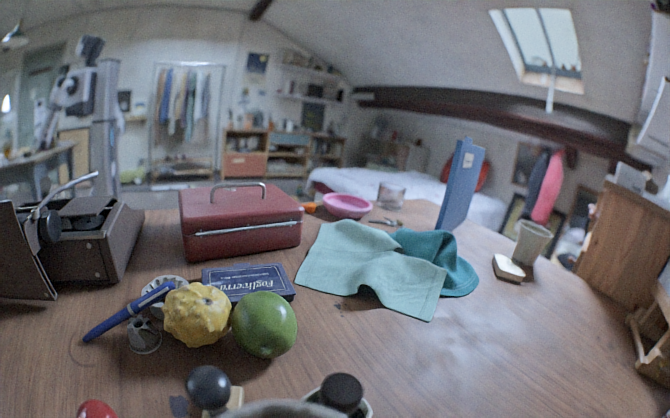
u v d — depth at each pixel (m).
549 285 0.414
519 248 0.505
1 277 0.091
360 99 4.027
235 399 0.153
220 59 2.849
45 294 0.142
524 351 0.247
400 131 4.047
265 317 0.200
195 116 2.700
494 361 0.236
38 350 0.098
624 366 0.174
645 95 0.564
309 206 0.589
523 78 1.667
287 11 2.459
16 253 0.105
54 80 1.506
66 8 0.980
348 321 0.287
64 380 0.096
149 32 2.128
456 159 0.461
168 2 2.000
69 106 0.729
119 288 0.237
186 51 2.547
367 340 0.261
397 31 2.035
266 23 2.925
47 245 0.164
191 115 2.633
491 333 0.283
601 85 0.999
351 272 0.366
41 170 0.781
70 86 0.649
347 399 0.129
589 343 0.243
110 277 0.228
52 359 0.104
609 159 1.304
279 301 0.221
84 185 2.147
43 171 0.807
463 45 1.726
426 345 0.261
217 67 2.878
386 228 0.580
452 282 0.373
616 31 0.555
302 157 3.932
